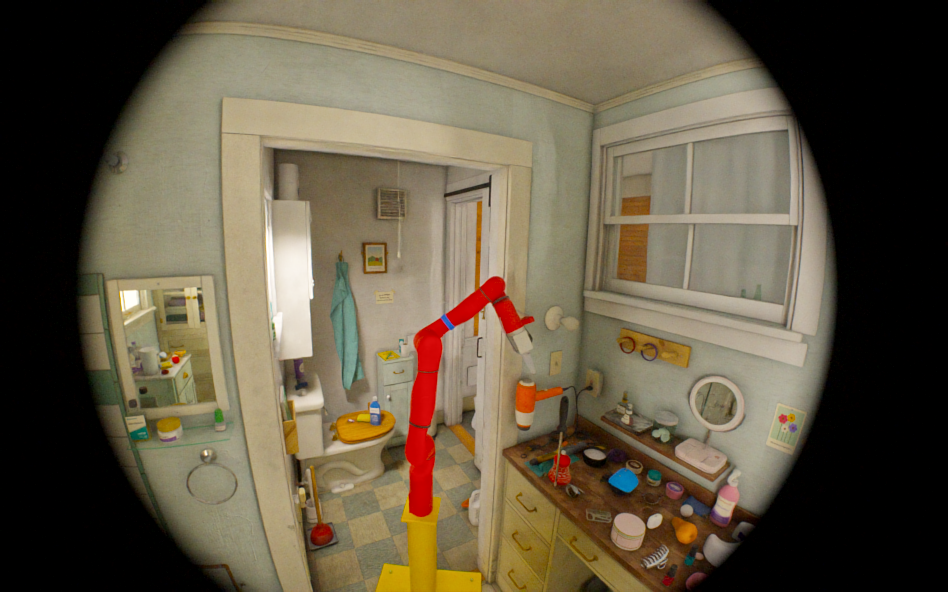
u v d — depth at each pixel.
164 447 0.781
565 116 1.365
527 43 0.954
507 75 1.176
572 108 1.376
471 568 1.664
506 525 1.471
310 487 1.918
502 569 1.516
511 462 1.383
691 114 1.041
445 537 1.874
